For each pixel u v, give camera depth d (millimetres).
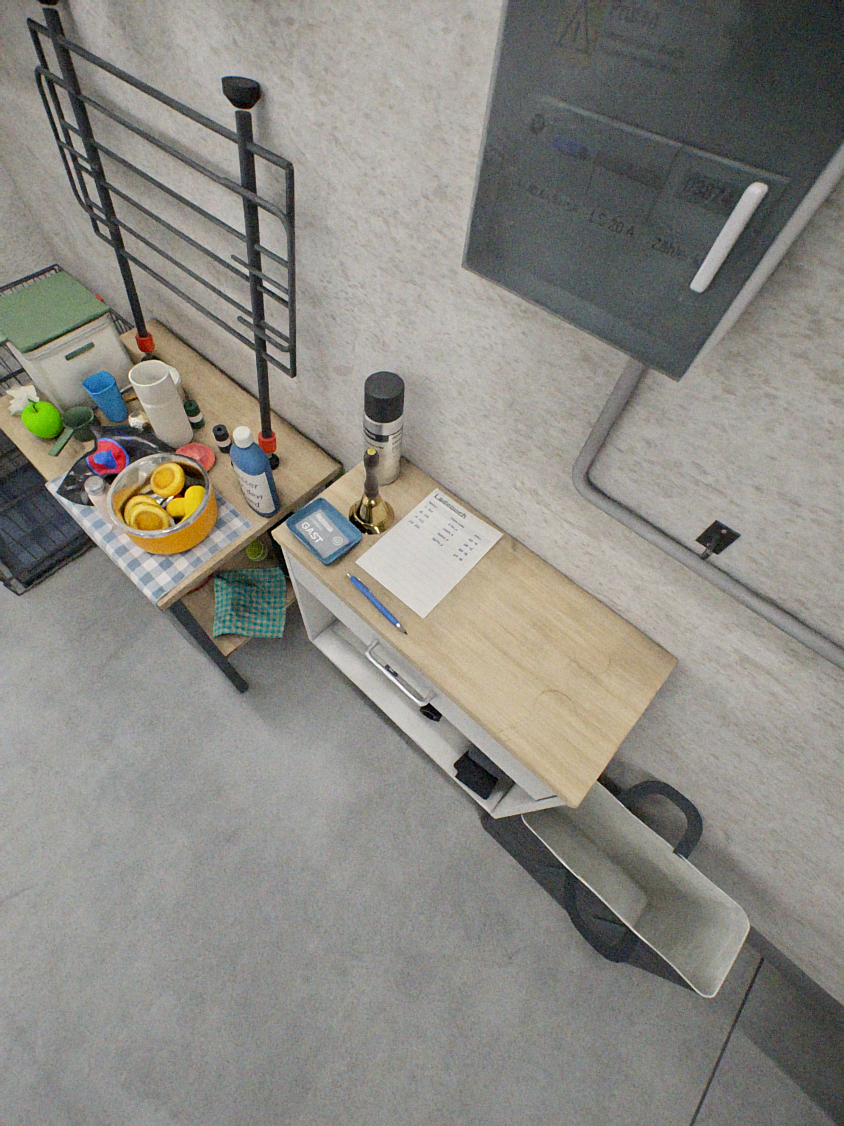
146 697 1527
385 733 1486
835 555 492
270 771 1430
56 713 1499
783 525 509
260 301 820
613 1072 1132
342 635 1294
